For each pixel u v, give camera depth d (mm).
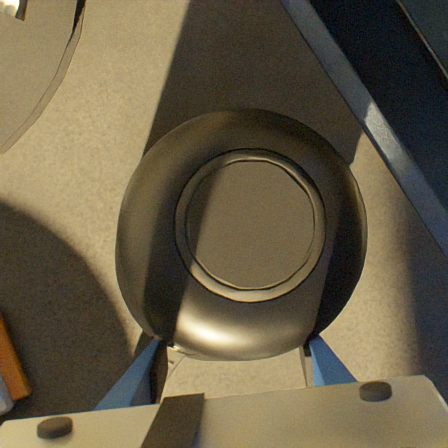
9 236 318
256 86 332
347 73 339
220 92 330
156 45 329
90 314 318
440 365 330
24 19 319
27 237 319
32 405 314
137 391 212
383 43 1102
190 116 328
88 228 321
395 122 1094
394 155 338
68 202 321
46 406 314
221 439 142
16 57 308
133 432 148
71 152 323
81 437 147
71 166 322
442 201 1092
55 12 311
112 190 323
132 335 319
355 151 333
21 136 321
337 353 326
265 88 332
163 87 328
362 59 1097
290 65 334
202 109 329
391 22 1105
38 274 318
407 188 337
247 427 147
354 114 338
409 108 1098
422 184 338
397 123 1095
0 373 308
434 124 1099
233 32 333
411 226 333
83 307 318
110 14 329
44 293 317
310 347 246
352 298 328
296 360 324
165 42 330
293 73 334
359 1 1103
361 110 338
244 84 331
